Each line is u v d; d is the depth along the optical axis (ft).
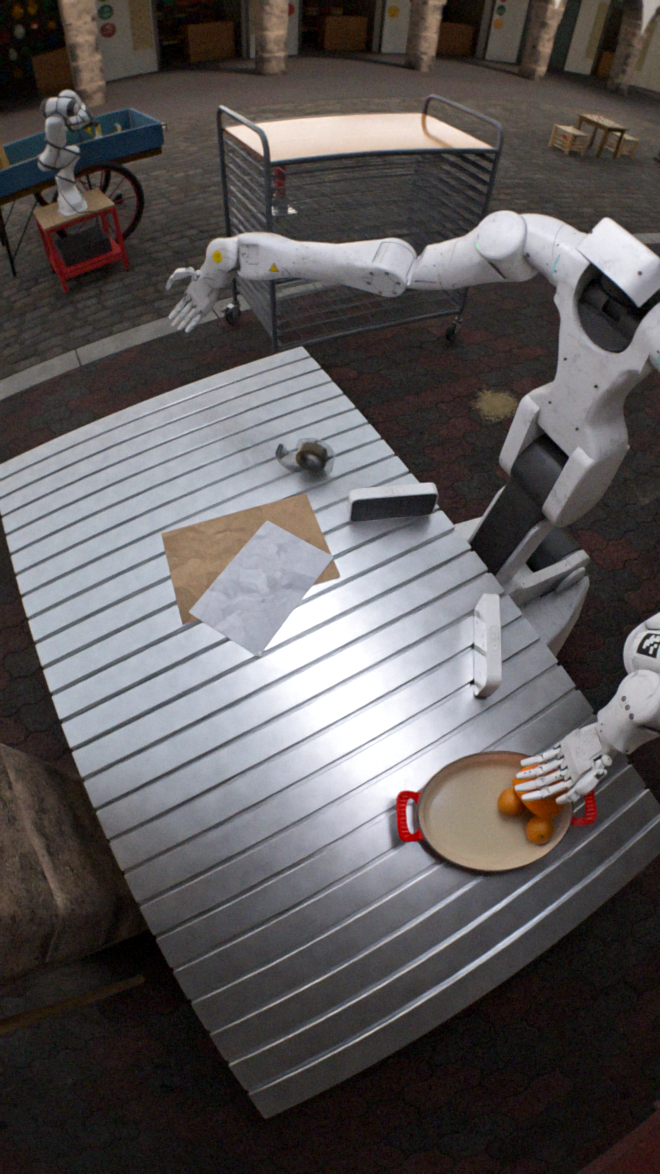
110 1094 3.691
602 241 1.956
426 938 2.559
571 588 5.230
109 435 3.989
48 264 9.812
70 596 3.328
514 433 3.387
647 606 6.672
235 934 2.501
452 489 7.303
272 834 2.772
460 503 7.195
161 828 2.726
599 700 6.021
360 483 3.902
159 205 11.272
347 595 3.472
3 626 5.891
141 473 3.862
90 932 2.914
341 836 2.792
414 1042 4.232
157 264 9.750
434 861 2.757
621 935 4.777
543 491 3.432
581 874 2.748
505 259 2.487
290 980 2.411
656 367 2.181
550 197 13.188
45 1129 3.364
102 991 3.422
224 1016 2.287
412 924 2.598
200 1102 3.775
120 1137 3.472
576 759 2.478
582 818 2.760
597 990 4.503
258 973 2.414
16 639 5.833
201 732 2.998
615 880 2.734
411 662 3.292
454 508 7.152
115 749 2.903
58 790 3.437
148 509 3.678
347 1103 3.894
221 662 3.203
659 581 6.882
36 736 5.337
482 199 12.459
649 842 2.842
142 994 4.245
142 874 2.599
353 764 2.982
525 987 4.521
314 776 2.972
